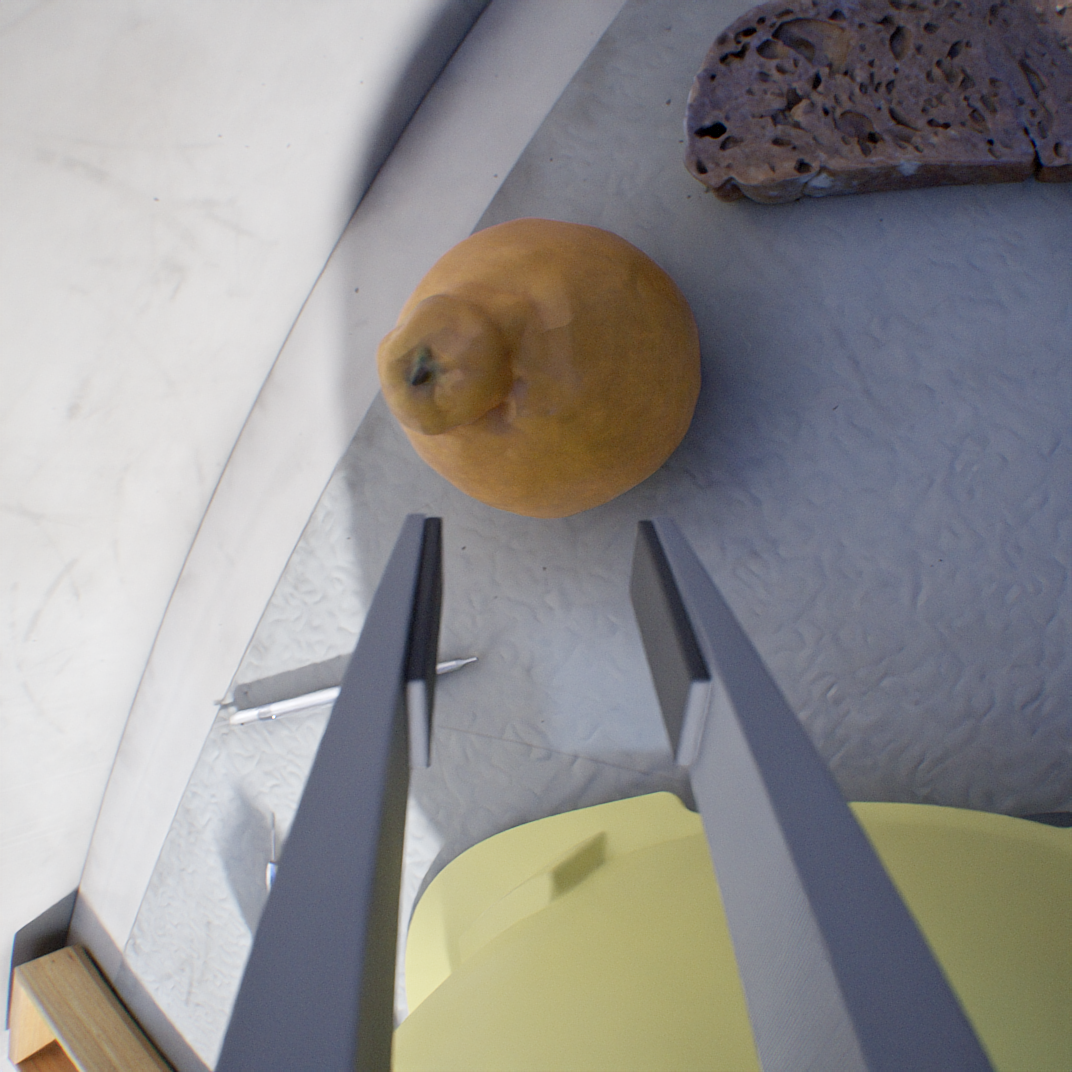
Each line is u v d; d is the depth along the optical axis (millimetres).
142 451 251
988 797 175
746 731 64
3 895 328
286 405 271
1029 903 112
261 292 247
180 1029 347
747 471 199
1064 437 162
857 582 188
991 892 117
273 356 272
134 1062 343
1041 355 163
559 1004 119
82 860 372
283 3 175
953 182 165
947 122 155
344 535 260
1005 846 131
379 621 76
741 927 61
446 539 242
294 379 268
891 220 176
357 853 50
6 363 186
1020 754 171
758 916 57
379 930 50
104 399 224
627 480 176
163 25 154
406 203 243
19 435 204
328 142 224
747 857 61
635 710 217
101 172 172
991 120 150
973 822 141
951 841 136
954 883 121
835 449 188
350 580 260
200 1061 343
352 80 213
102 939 377
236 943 310
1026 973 96
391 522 251
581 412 157
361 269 252
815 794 57
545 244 157
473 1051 118
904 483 181
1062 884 117
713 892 138
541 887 179
